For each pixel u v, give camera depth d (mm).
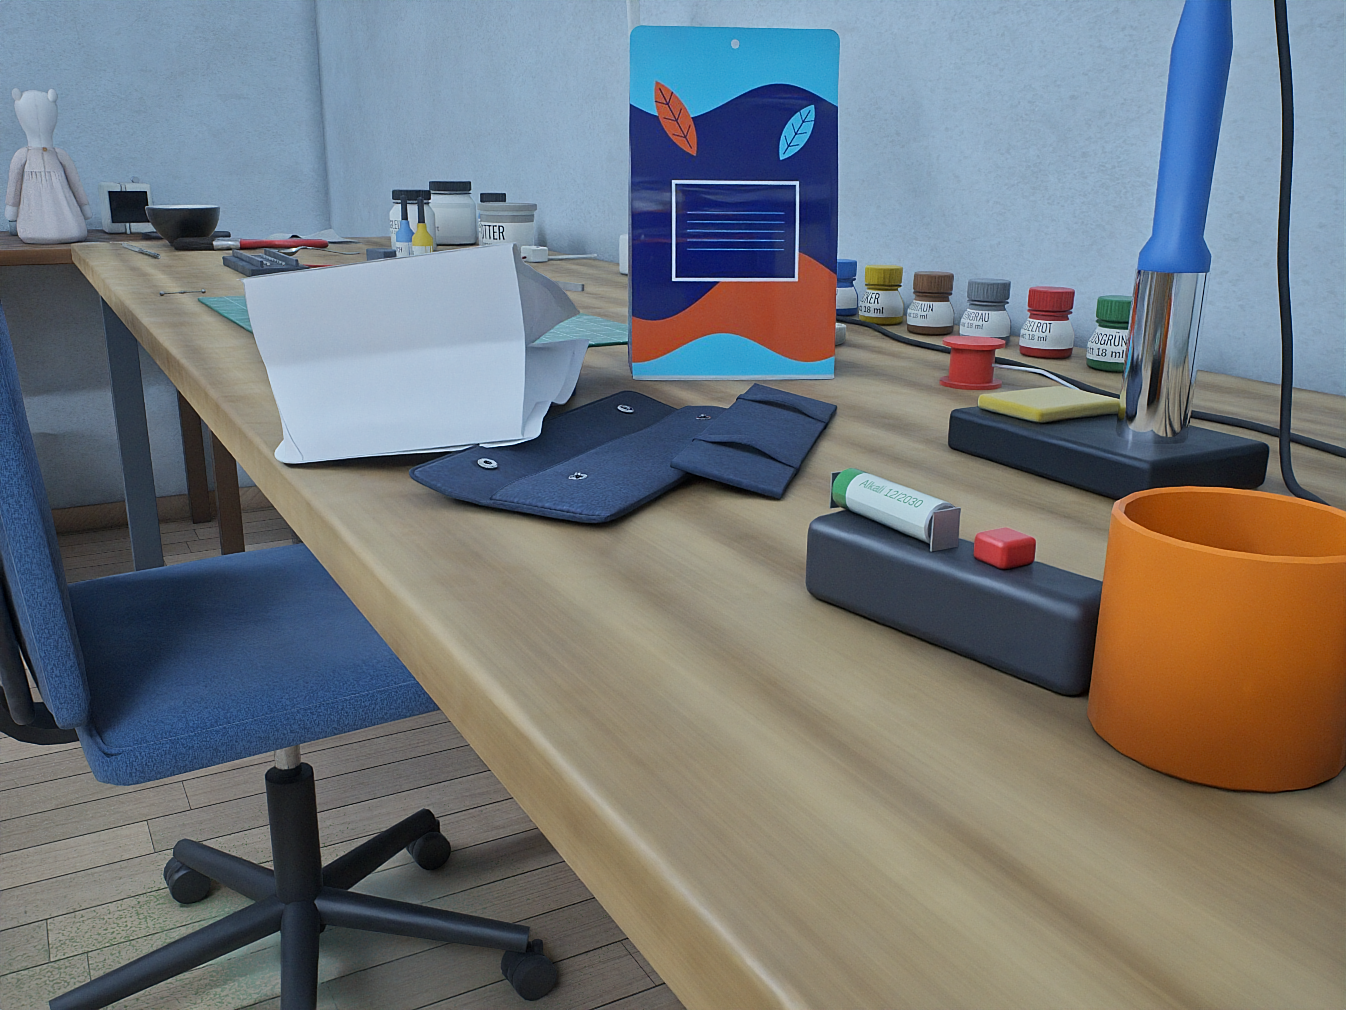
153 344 1015
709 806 282
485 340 576
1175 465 526
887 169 1175
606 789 289
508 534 481
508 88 1975
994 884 253
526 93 1914
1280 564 273
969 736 318
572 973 1408
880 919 241
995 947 233
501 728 338
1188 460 530
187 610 1233
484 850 1653
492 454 564
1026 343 921
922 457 612
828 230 808
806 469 586
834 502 415
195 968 1409
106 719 1026
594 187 1745
